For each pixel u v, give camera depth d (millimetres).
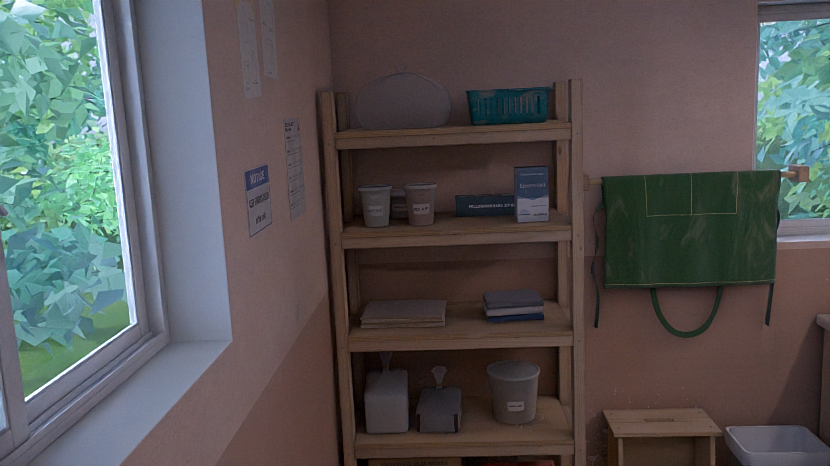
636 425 2862
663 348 2969
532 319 2677
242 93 1599
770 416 2996
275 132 1886
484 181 2889
